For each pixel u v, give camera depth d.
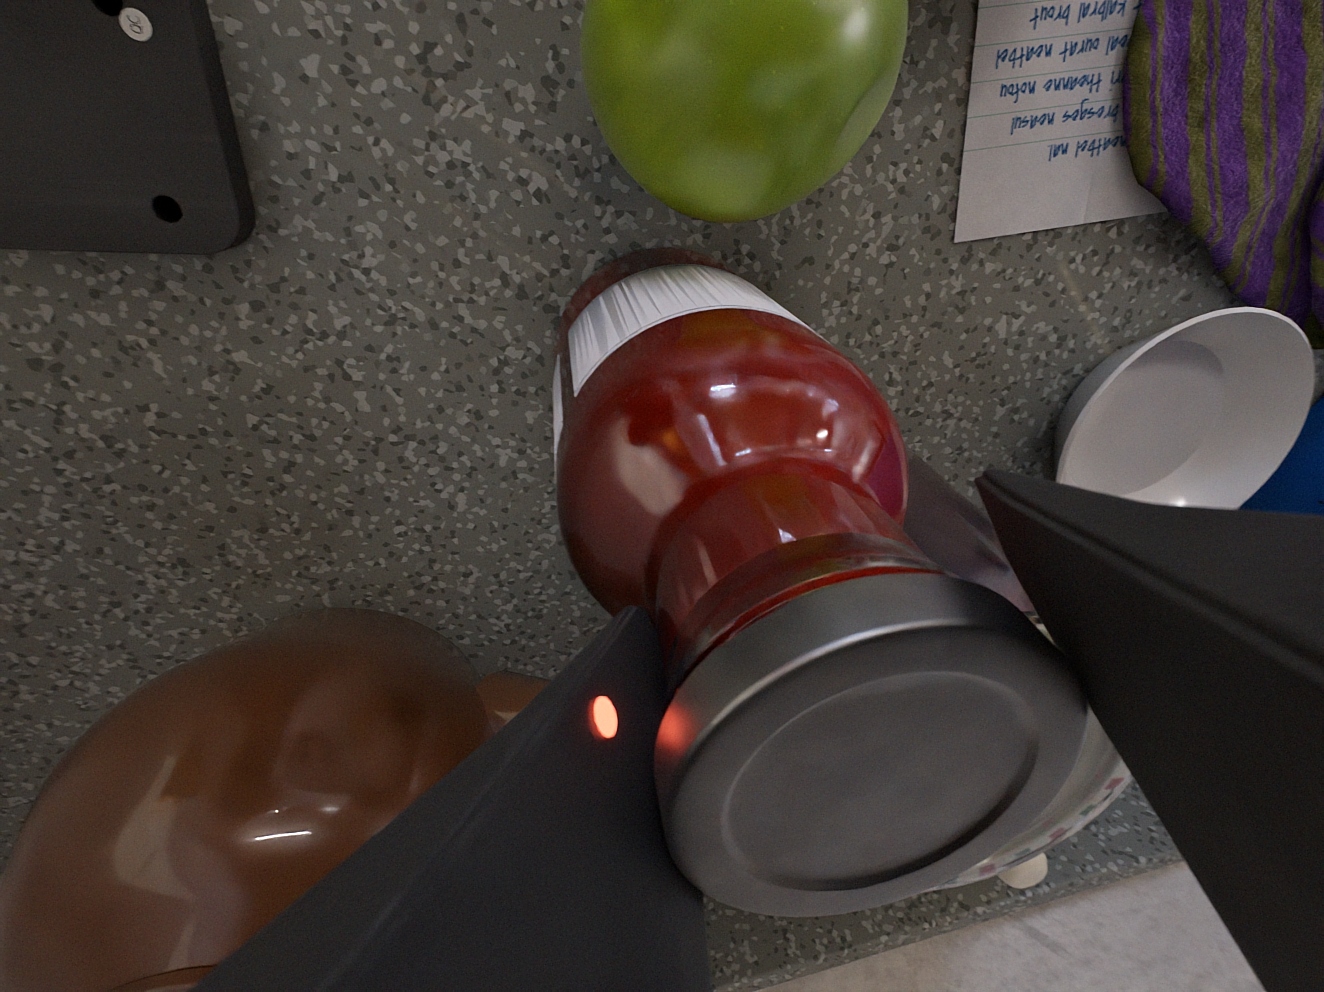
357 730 0.159
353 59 0.152
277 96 0.153
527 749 0.059
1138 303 0.217
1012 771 0.070
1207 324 0.206
